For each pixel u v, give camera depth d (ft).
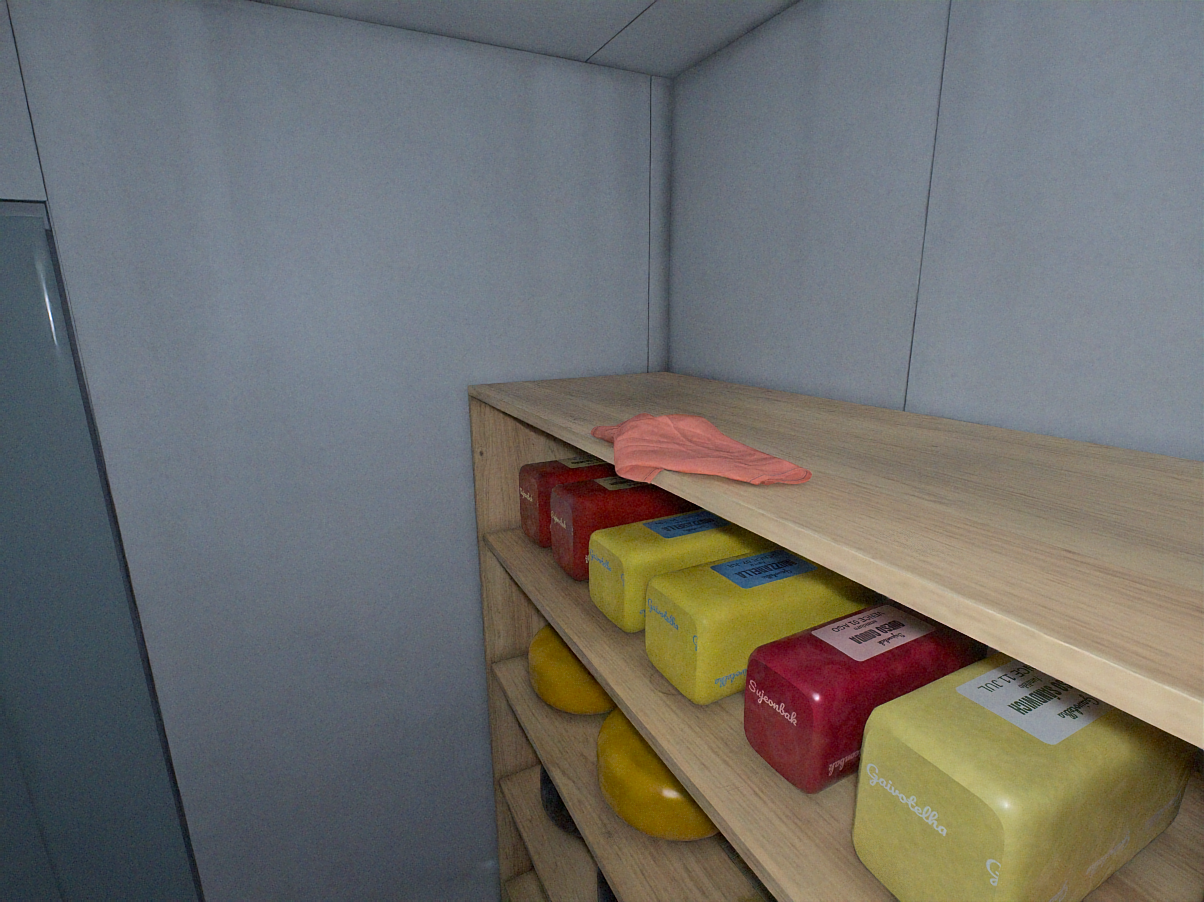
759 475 1.531
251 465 3.285
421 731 4.116
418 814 4.249
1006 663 1.590
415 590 3.875
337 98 3.095
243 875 3.761
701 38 3.331
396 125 3.247
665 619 2.244
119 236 2.816
